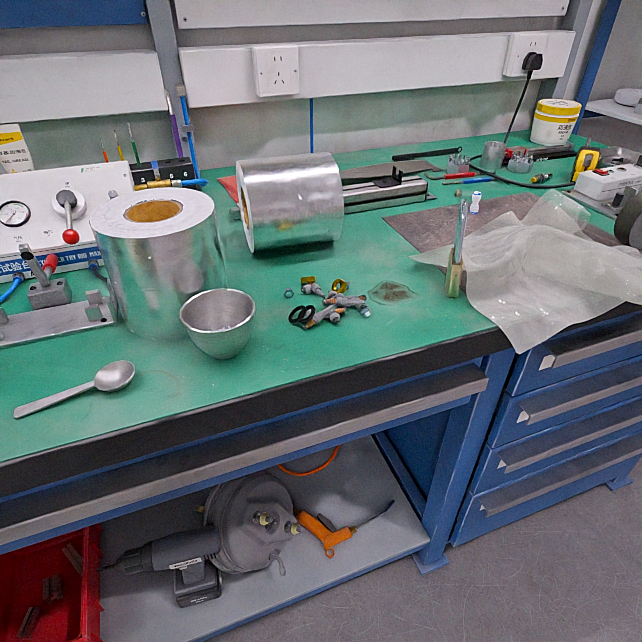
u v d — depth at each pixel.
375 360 0.516
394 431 1.220
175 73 0.852
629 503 1.244
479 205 0.852
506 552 1.139
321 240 0.697
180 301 0.513
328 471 1.166
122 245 0.462
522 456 0.813
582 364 0.741
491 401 0.738
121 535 1.034
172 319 0.524
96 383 0.469
